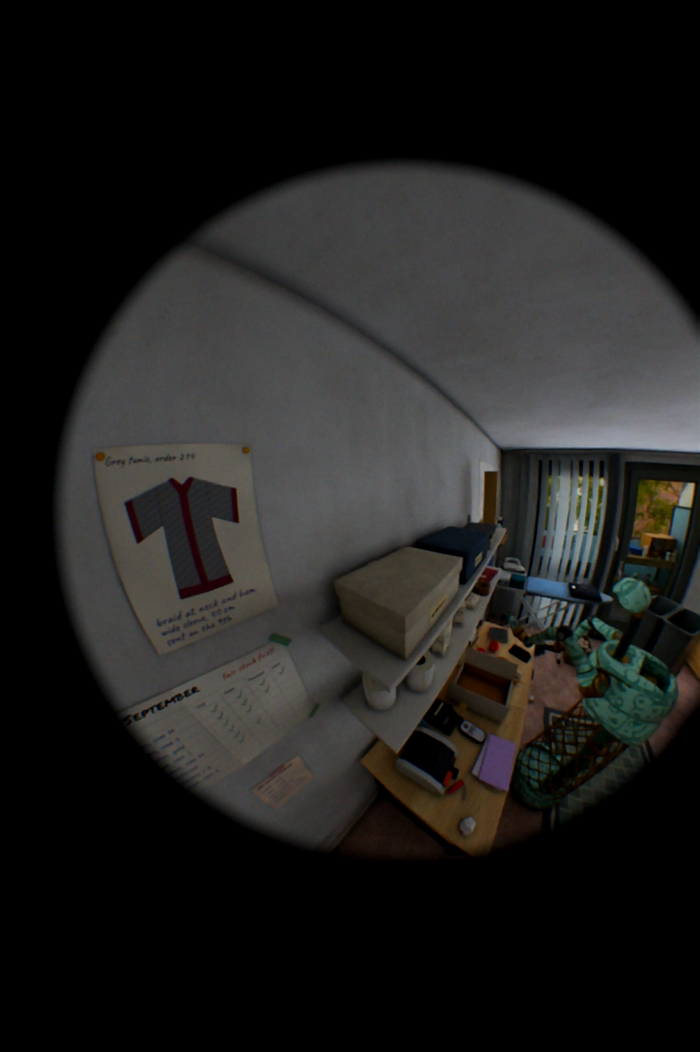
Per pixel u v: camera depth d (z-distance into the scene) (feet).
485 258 0.584
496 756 1.434
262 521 0.900
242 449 0.775
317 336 0.973
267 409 0.844
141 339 0.310
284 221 0.348
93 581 0.278
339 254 0.572
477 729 1.851
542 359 1.407
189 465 0.585
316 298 0.844
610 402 1.849
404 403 1.807
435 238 0.507
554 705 3.486
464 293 0.849
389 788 1.202
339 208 0.346
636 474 4.284
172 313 0.362
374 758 1.563
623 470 4.357
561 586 5.480
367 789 1.756
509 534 7.120
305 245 0.486
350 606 1.144
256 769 0.656
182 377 0.487
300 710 1.028
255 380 0.757
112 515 0.347
